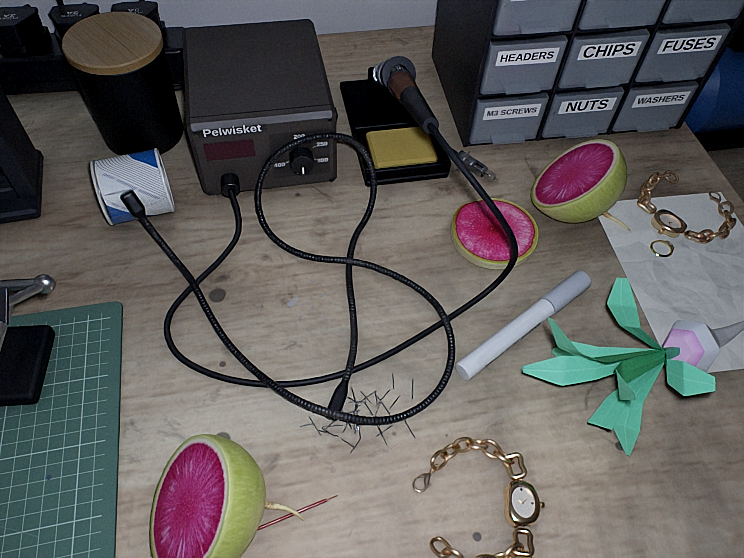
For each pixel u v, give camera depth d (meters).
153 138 0.566
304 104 0.504
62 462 0.409
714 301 0.507
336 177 0.563
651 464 0.425
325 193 0.563
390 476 0.414
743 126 0.724
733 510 0.410
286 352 0.466
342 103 0.638
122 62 0.500
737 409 0.452
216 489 0.343
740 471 0.425
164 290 0.495
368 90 0.640
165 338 0.465
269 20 0.703
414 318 0.488
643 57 0.552
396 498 0.405
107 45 0.512
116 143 0.567
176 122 0.581
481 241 0.526
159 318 0.479
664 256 0.531
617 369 0.386
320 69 0.532
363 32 0.713
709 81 0.675
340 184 0.571
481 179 0.581
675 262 0.530
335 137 0.513
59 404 0.432
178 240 0.525
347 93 0.636
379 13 0.721
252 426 0.431
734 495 0.415
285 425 0.432
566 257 0.529
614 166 0.496
